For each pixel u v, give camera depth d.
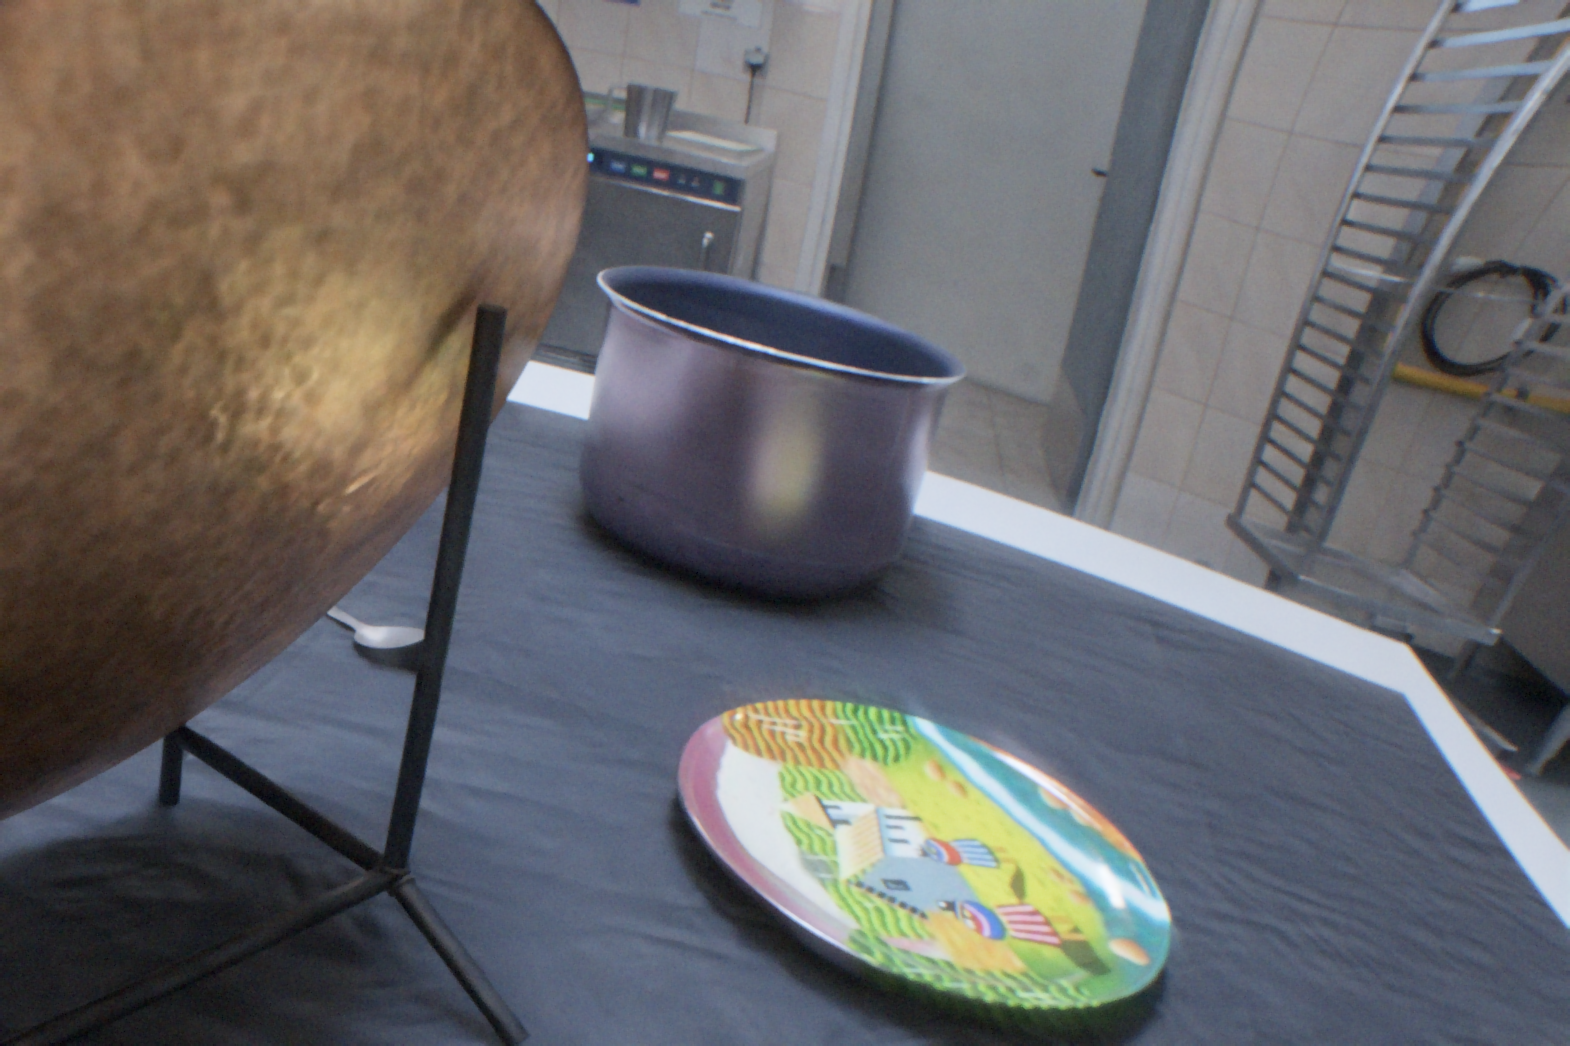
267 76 0.324
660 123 3.303
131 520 0.416
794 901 0.603
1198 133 3.044
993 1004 0.541
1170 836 0.712
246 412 0.406
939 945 0.595
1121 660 0.918
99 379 0.364
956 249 5.062
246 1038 0.542
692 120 3.761
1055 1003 0.547
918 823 0.681
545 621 0.871
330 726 0.743
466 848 0.657
